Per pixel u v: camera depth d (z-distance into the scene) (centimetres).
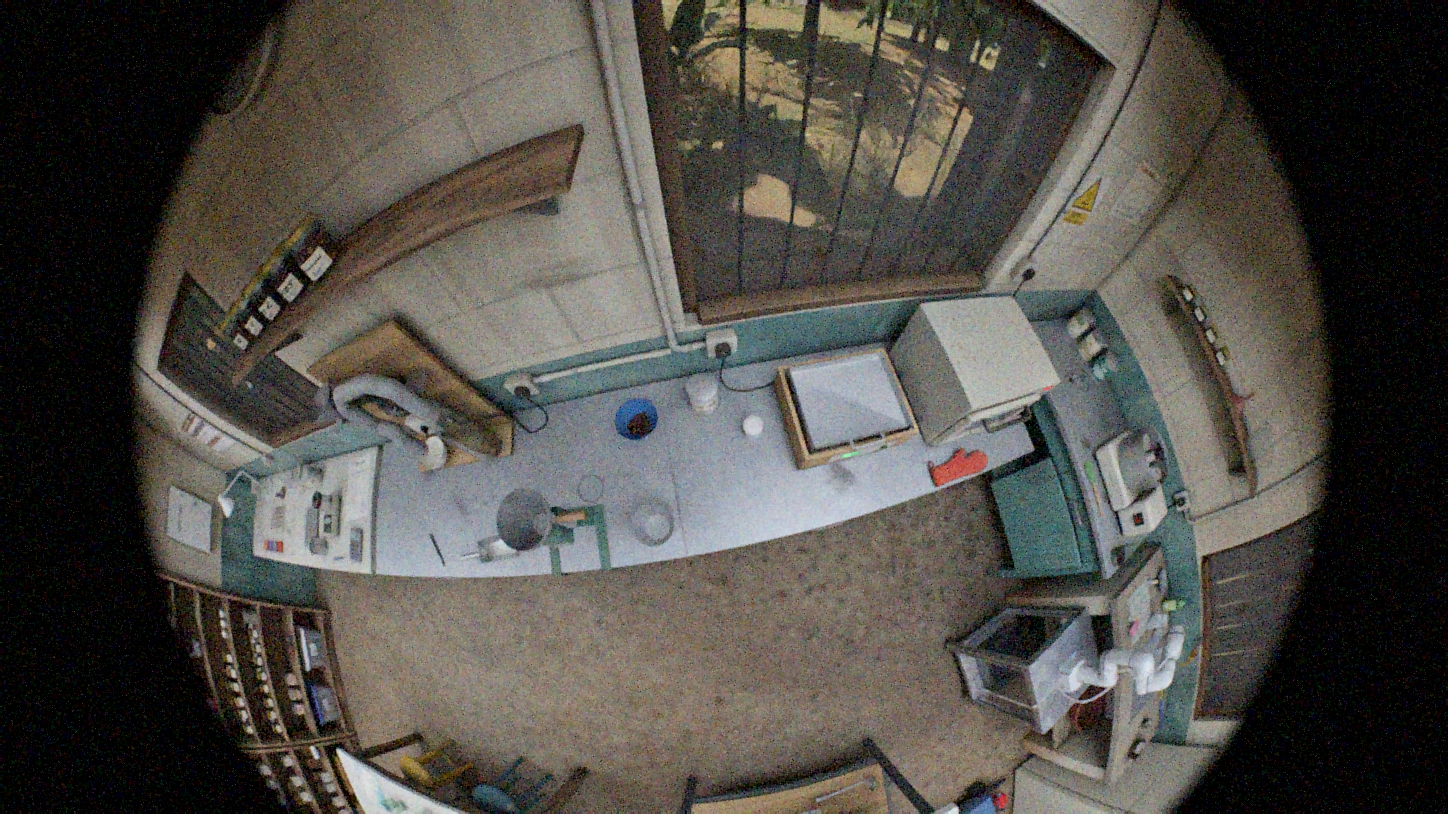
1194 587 49.5
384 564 86.9
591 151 46.5
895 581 164.4
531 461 107.0
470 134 35.4
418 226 32.5
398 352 64.3
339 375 60.7
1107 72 24.1
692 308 97.4
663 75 40.7
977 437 109.0
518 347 86.0
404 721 106.7
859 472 105.2
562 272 68.5
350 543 86.7
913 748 119.1
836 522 99.7
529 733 123.0
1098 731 64.1
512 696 132.8
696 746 127.5
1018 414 102.0
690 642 153.8
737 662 149.2
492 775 102.9
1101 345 111.7
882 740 124.2
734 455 108.1
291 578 111.8
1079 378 119.7
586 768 116.5
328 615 126.9
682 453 108.4
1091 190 59.3
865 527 177.8
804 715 135.0
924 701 132.4
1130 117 30.9
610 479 104.9
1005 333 92.2
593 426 112.3
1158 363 84.0
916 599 159.2
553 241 60.7
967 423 85.1
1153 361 86.9
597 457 107.8
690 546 96.6
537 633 151.6
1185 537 63.5
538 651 147.1
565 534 80.1
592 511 99.7
